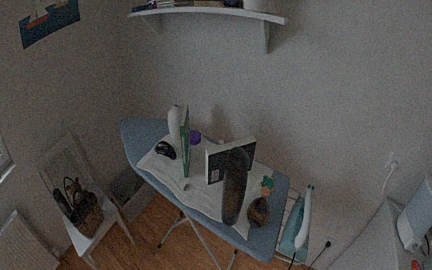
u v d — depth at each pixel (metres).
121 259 1.215
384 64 0.398
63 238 1.060
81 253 0.792
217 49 0.841
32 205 0.758
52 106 0.849
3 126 0.490
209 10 0.571
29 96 0.657
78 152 1.057
